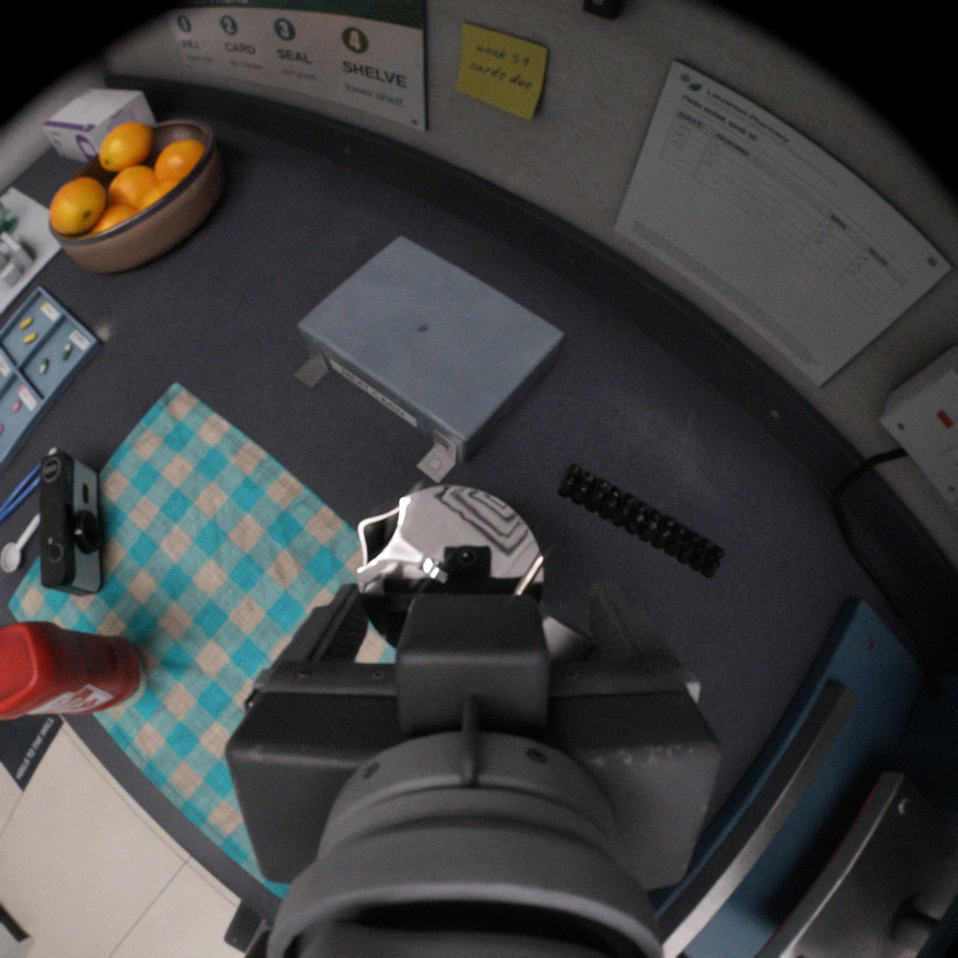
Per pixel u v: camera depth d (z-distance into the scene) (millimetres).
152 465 448
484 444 453
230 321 474
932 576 400
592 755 115
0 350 460
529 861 74
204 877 1211
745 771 410
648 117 275
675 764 114
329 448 452
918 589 431
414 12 269
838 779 379
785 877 365
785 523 446
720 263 351
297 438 453
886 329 281
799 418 412
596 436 456
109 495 444
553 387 463
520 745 109
